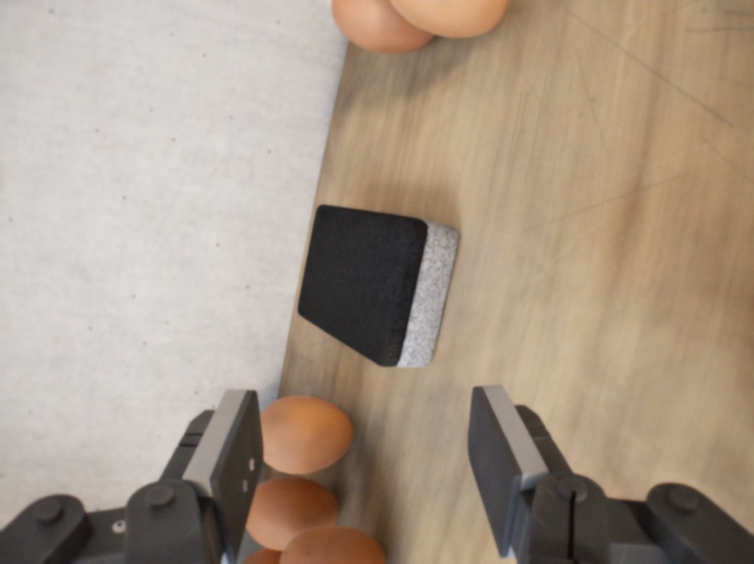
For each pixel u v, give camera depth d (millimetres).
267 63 311
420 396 225
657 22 141
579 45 168
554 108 177
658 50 141
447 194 224
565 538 67
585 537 67
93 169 269
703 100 129
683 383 129
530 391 175
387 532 234
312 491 251
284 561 203
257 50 305
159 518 70
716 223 125
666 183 138
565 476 81
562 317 167
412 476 224
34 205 254
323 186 328
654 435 134
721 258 123
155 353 315
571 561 58
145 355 311
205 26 283
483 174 206
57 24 236
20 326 263
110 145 271
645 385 139
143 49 267
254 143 320
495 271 195
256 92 312
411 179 248
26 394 272
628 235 149
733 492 112
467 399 201
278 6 305
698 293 128
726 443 116
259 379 361
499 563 175
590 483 79
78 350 286
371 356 214
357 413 267
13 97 233
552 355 169
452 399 208
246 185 324
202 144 302
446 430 209
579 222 165
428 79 244
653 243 141
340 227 249
